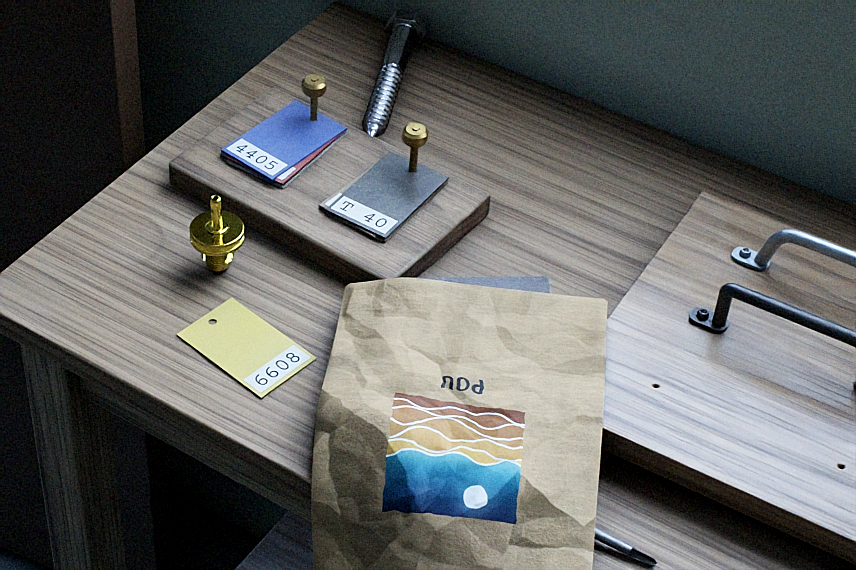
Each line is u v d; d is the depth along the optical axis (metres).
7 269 1.138
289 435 1.031
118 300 1.117
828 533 0.942
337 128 1.208
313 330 1.097
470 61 1.313
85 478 1.226
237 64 1.494
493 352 1.043
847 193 1.191
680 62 1.210
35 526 1.844
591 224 1.174
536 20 1.266
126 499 1.722
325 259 1.132
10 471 1.795
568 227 1.171
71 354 1.083
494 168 1.218
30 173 1.464
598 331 1.051
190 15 1.493
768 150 1.209
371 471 0.989
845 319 1.062
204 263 1.143
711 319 1.058
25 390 1.683
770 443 0.987
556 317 1.064
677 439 0.989
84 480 1.226
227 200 1.168
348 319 1.075
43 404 1.185
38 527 1.842
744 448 0.984
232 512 1.947
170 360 1.077
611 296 1.121
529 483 0.978
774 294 1.079
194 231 1.110
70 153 1.422
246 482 1.108
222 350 1.081
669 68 1.219
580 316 1.064
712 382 1.022
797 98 1.170
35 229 1.510
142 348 1.084
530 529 0.964
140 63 1.573
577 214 1.181
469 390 1.019
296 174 1.178
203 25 1.490
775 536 0.975
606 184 1.205
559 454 0.988
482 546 0.960
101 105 1.366
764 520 0.965
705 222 1.129
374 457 0.991
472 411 1.005
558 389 1.016
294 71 1.303
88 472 1.227
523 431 0.996
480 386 1.022
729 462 0.976
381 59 1.315
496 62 1.313
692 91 1.219
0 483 1.821
